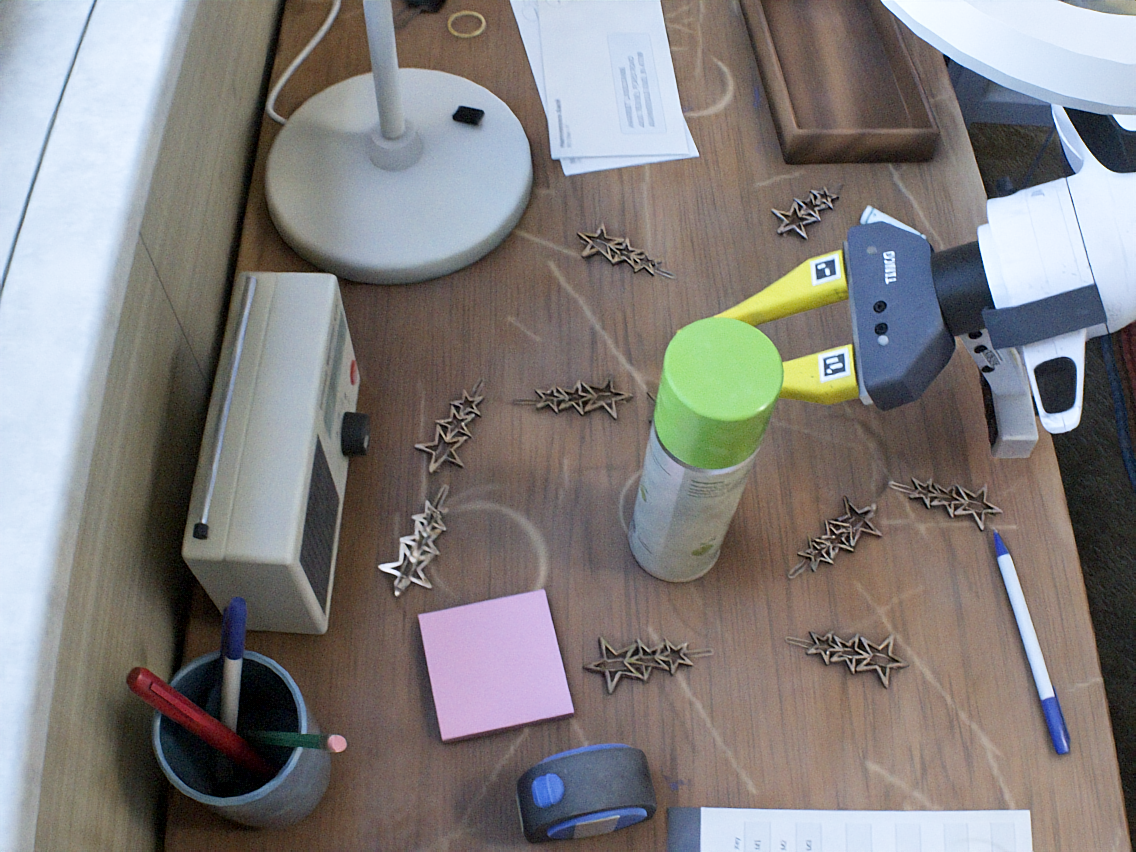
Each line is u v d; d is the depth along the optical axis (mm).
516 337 762
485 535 692
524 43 898
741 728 638
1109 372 1636
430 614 656
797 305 671
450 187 789
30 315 426
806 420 737
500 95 871
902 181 840
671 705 644
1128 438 1582
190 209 708
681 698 646
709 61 896
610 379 741
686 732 637
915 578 685
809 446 727
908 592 680
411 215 777
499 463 716
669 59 891
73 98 484
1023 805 617
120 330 582
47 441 399
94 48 500
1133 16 396
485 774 622
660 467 573
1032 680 653
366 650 655
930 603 677
